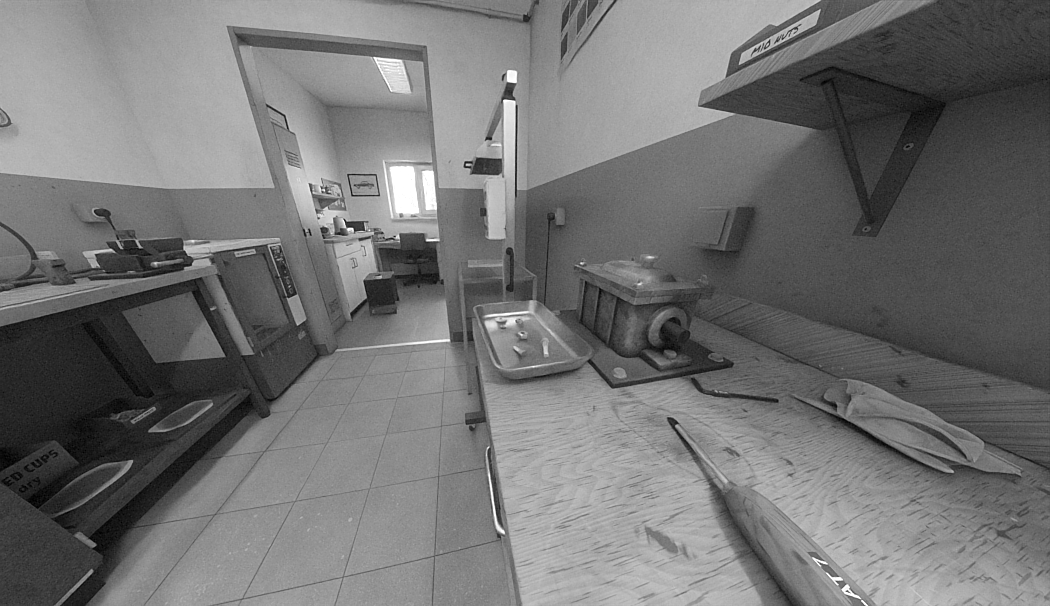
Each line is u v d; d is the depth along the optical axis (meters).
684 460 0.221
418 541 0.845
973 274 0.243
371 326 2.569
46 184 0.936
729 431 0.252
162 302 1.136
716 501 0.187
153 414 1.079
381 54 1.440
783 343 0.397
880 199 0.298
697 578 0.145
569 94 1.093
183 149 1.348
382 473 1.080
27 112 0.890
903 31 0.159
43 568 0.555
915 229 0.276
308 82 2.766
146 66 1.186
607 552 0.158
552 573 0.148
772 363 0.374
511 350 0.386
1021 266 0.218
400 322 2.673
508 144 0.853
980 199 0.235
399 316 2.834
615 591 0.140
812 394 0.304
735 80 0.249
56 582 0.571
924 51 0.176
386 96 3.172
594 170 0.960
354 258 2.818
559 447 0.237
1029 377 0.218
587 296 0.456
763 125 0.416
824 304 0.363
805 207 0.374
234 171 1.444
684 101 0.558
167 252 0.860
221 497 0.951
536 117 1.536
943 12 0.142
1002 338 0.230
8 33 0.844
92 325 1.000
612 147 0.837
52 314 0.631
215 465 1.079
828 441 0.236
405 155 3.861
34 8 0.906
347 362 1.921
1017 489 0.185
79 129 1.036
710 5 0.475
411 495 0.994
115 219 1.154
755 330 0.438
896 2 0.149
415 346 2.179
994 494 0.182
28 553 0.536
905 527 0.164
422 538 0.854
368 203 4.006
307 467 1.092
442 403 1.515
